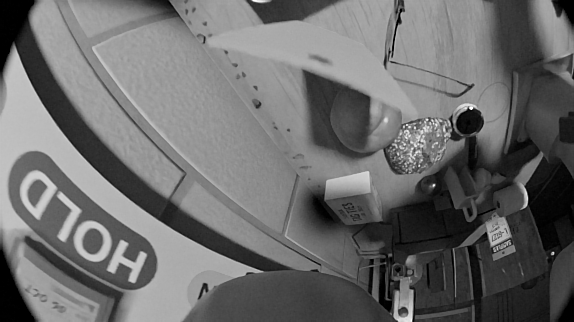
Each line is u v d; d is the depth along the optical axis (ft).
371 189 0.942
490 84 0.420
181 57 0.588
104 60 0.290
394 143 0.717
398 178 1.000
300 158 1.048
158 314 0.275
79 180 0.210
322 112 0.783
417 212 1.087
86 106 0.256
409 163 0.725
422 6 0.342
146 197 0.416
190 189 0.572
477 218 0.849
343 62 0.209
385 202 1.226
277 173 1.087
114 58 0.323
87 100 0.257
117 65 0.338
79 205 0.199
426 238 0.924
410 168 0.745
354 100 0.515
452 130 0.656
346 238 2.138
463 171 0.787
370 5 0.403
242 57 0.642
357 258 2.527
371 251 2.285
